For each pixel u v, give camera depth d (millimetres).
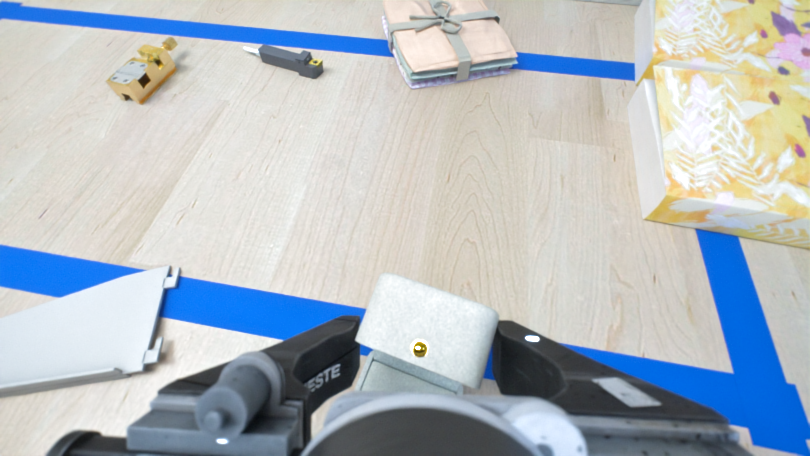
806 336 223
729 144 260
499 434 60
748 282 242
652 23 350
